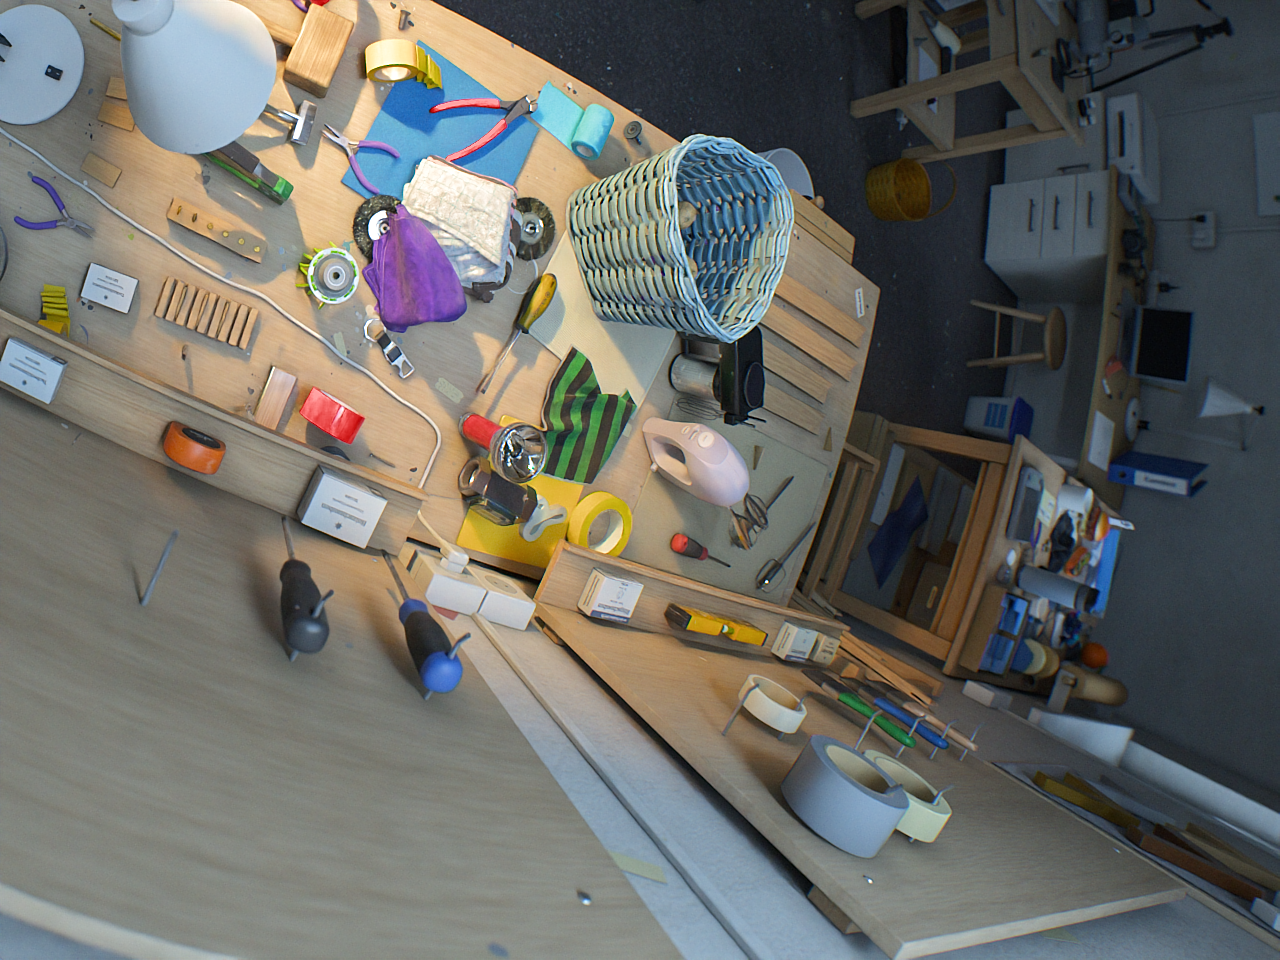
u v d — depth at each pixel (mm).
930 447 1284
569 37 1924
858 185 1885
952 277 1851
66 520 498
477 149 970
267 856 217
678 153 698
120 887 178
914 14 1635
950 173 1889
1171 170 1076
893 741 426
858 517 1137
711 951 184
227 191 981
